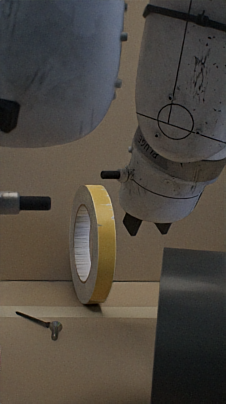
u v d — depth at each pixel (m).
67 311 0.560
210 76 0.339
